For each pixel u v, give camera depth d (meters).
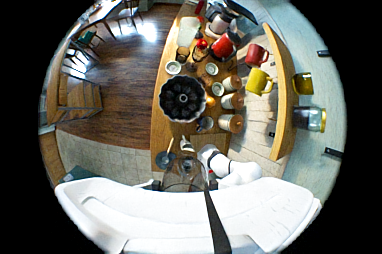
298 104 0.201
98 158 1.101
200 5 0.335
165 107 0.503
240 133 0.581
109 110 1.116
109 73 1.010
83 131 0.942
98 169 1.102
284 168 0.234
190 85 0.523
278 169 0.269
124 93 1.164
